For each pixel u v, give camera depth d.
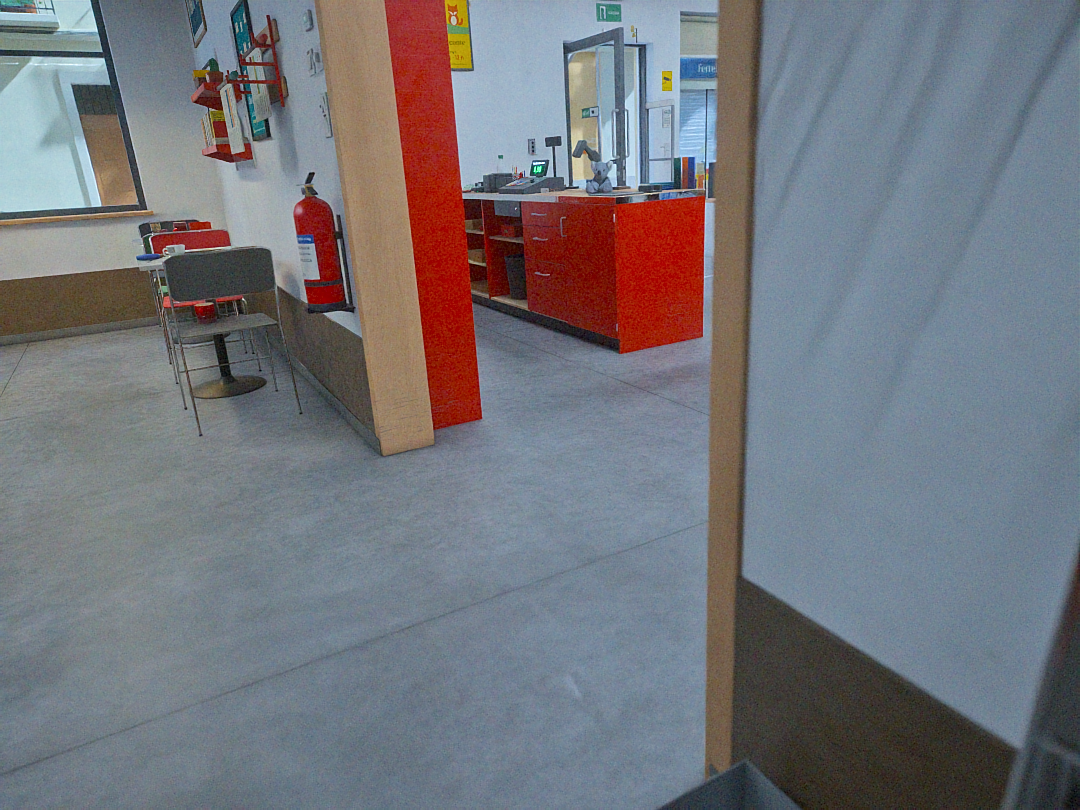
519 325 5.261
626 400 3.517
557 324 5.036
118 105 5.715
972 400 0.771
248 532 2.438
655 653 1.729
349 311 3.002
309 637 1.868
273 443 3.233
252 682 1.717
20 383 4.485
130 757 1.520
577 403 3.516
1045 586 0.745
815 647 1.032
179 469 3.006
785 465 1.026
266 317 3.661
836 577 0.986
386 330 2.876
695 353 4.259
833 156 0.857
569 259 4.593
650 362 4.131
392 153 2.716
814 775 1.090
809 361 0.950
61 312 5.721
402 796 1.382
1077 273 0.662
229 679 1.732
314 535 2.390
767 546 1.093
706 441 2.964
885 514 0.896
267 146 3.875
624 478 2.671
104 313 5.860
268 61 3.421
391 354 2.911
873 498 0.907
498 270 5.794
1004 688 0.808
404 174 2.923
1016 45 0.669
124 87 5.566
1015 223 0.699
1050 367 0.698
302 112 3.056
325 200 3.024
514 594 1.997
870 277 0.847
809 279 0.924
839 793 1.052
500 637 1.821
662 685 1.625
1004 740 0.819
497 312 5.764
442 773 1.428
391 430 2.993
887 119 0.790
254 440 3.284
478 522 2.409
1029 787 0.584
